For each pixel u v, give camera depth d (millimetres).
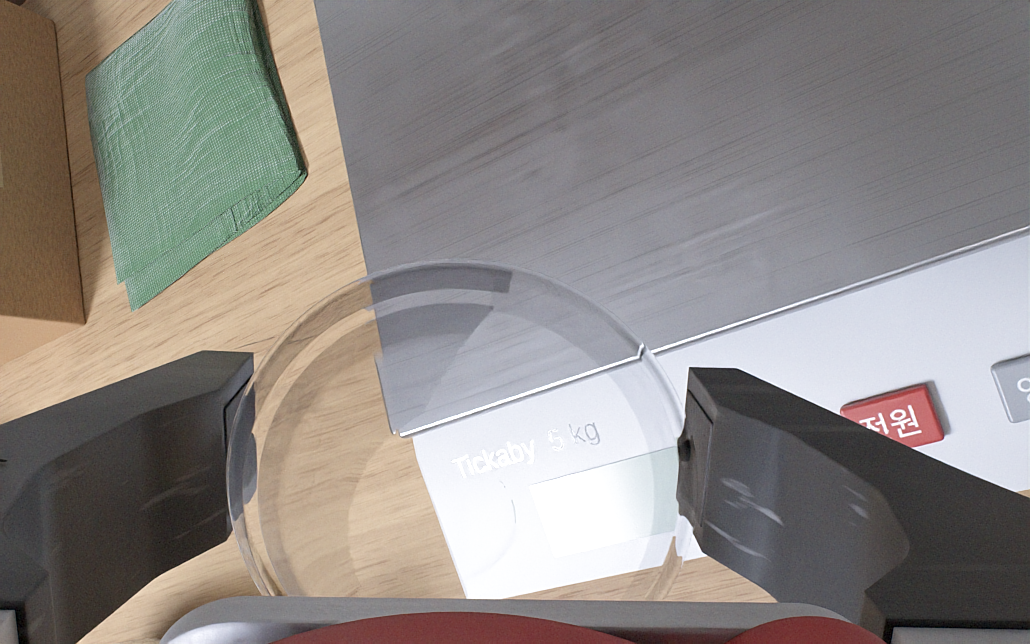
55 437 109
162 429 122
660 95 272
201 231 427
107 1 490
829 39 248
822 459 116
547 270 287
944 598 82
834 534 114
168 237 437
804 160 248
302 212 400
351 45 340
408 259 316
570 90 289
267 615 55
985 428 236
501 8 306
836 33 247
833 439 121
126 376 451
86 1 501
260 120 413
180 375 135
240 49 416
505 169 299
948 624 79
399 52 327
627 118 277
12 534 91
